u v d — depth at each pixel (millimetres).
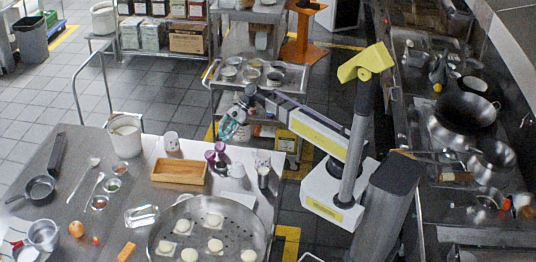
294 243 3075
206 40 4960
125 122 2583
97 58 5149
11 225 2037
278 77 3326
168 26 5298
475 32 3802
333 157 1785
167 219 1962
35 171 2390
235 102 3588
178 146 2599
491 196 2332
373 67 1240
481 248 2002
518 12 1300
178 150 2610
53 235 1970
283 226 3198
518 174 2587
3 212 2105
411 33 4089
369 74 1274
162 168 2464
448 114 2968
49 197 2234
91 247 1995
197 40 4820
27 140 3840
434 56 3759
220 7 4413
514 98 2835
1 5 4488
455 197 2359
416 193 2418
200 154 2590
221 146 2584
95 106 4323
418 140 2770
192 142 2674
